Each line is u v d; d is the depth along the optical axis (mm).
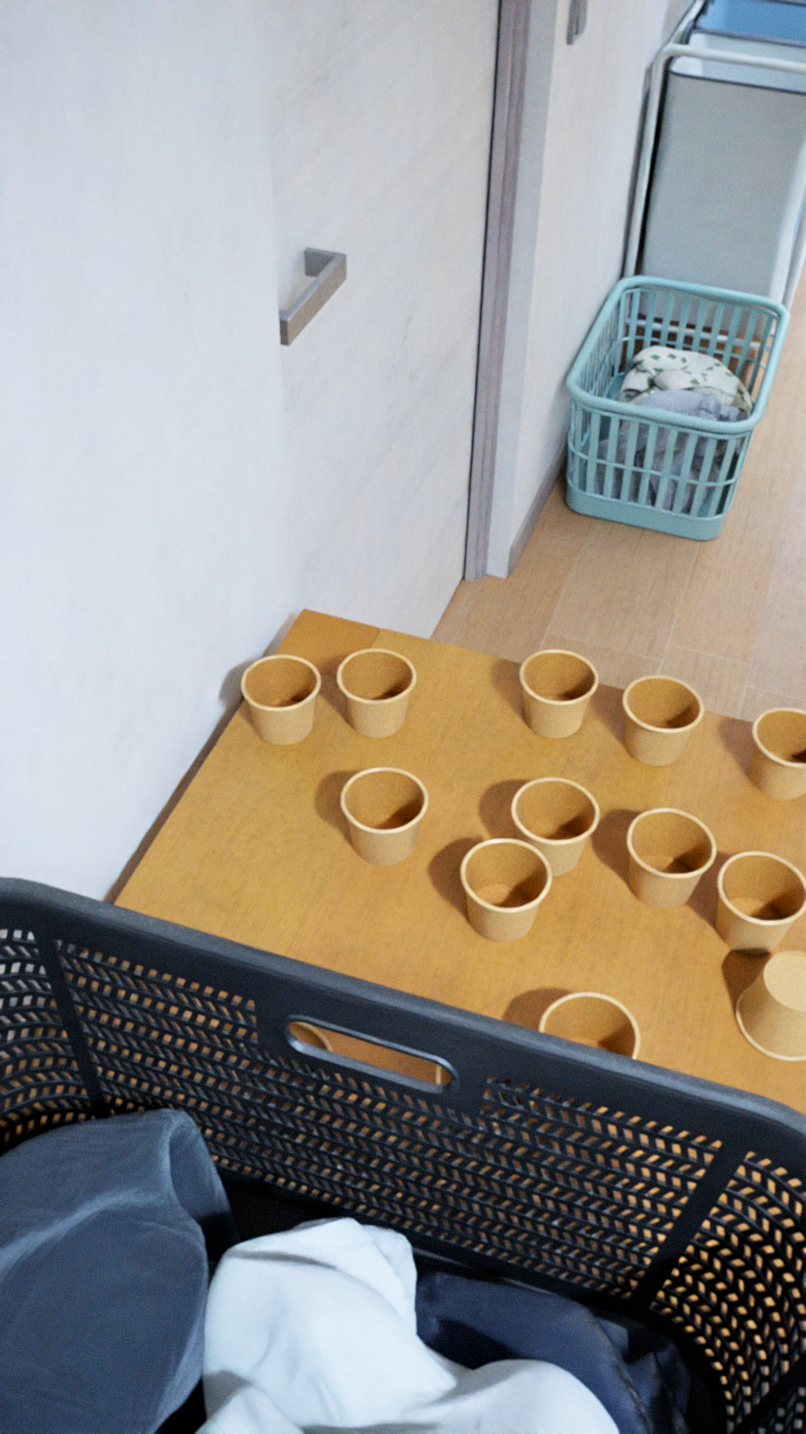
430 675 1275
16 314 774
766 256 2841
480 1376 660
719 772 1189
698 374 2843
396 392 1830
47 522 872
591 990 1020
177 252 947
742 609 2529
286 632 1402
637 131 2740
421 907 1075
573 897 1085
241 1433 640
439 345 1981
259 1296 674
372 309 1639
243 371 1116
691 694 1185
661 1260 770
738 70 2884
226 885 1088
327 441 1607
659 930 1062
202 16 888
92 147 803
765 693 2360
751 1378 735
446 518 2316
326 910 1071
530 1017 1001
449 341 2030
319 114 1320
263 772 1180
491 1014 1003
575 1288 825
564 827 1130
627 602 2538
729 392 2793
